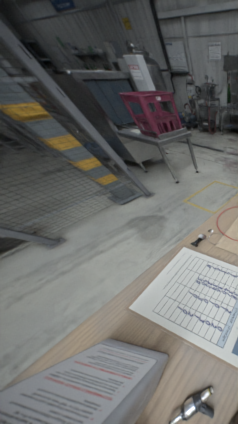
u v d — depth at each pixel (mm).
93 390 140
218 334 242
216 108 3201
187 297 281
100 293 943
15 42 601
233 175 2019
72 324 828
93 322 254
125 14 2548
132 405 136
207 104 2704
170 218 1423
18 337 785
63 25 3258
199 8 2054
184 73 2905
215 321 254
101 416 119
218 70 2595
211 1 1973
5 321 833
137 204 1563
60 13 3063
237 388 204
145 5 2324
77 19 3004
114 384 151
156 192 1719
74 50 3549
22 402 117
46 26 3481
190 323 252
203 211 1500
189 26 2287
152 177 1954
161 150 1400
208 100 2644
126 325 252
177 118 1350
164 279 304
